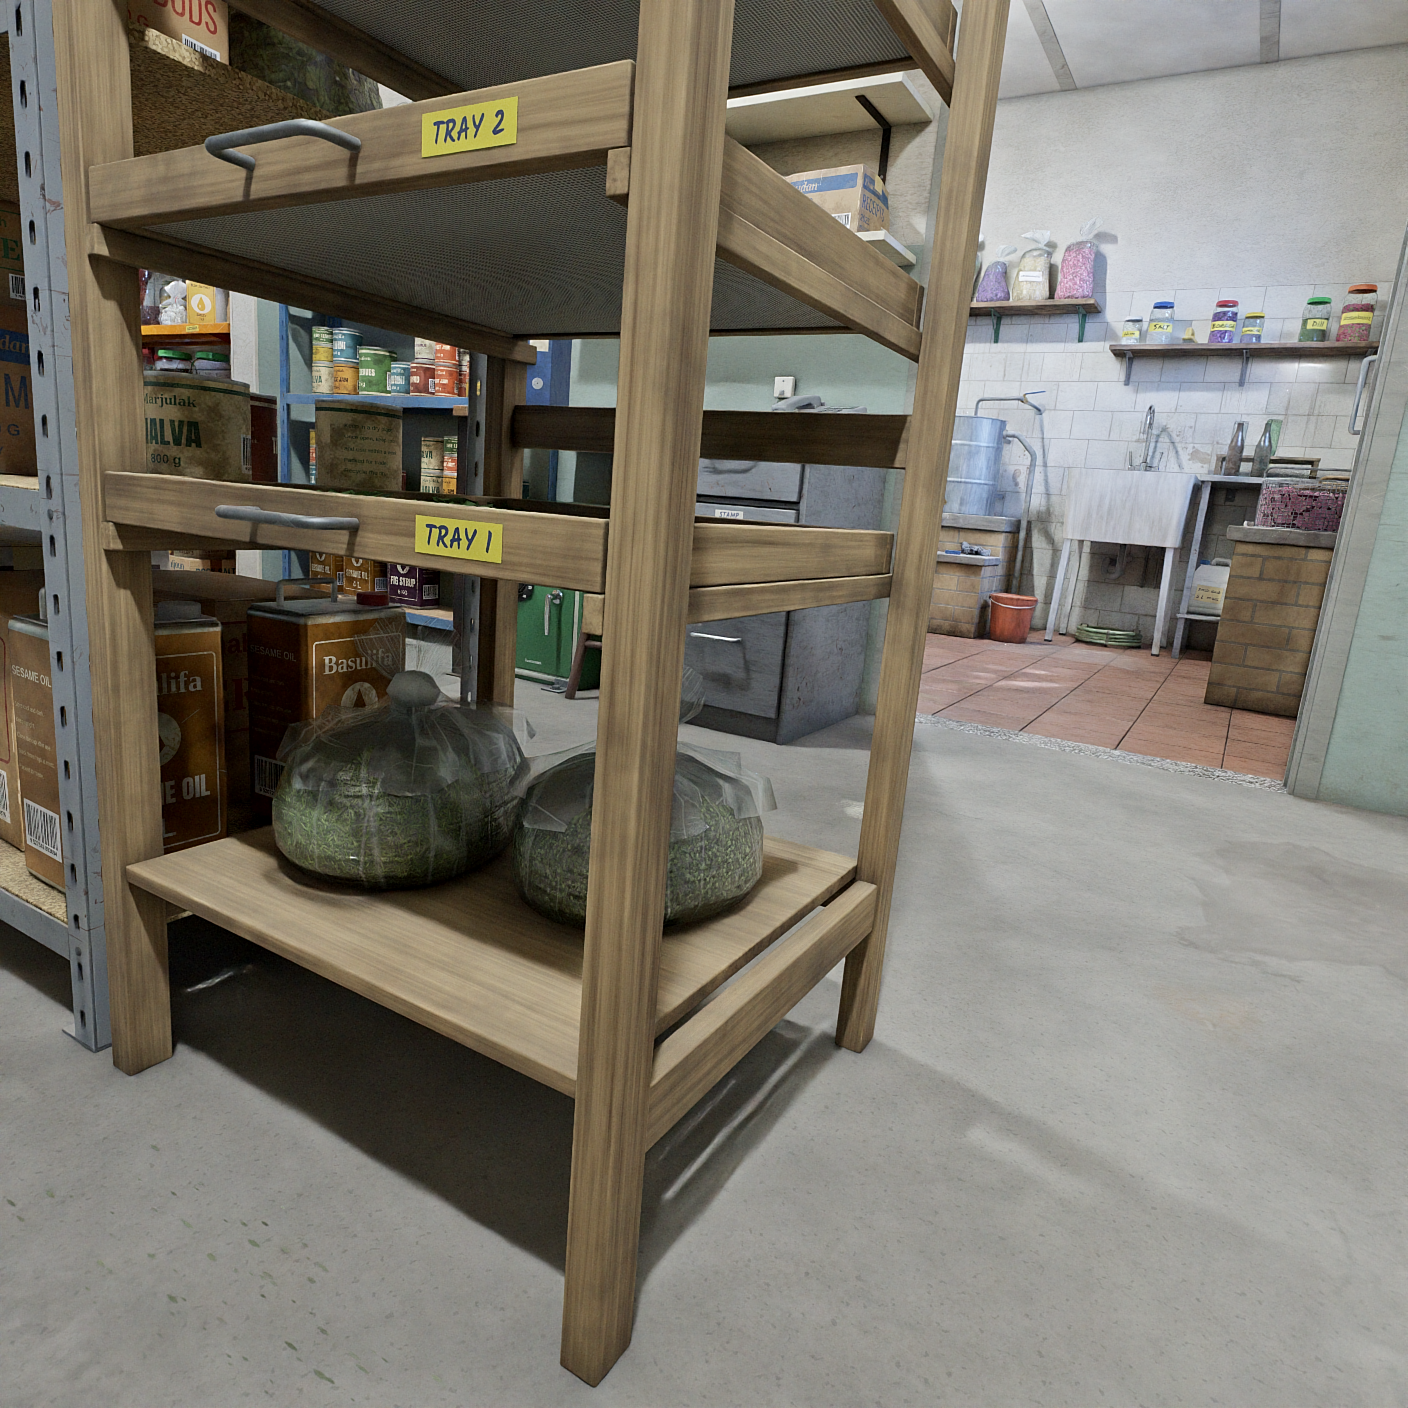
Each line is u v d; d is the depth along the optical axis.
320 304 0.860
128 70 0.705
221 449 0.962
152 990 0.851
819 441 0.926
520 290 0.826
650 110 0.444
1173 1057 1.021
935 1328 0.654
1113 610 5.085
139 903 0.826
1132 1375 0.629
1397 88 4.183
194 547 0.798
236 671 1.181
